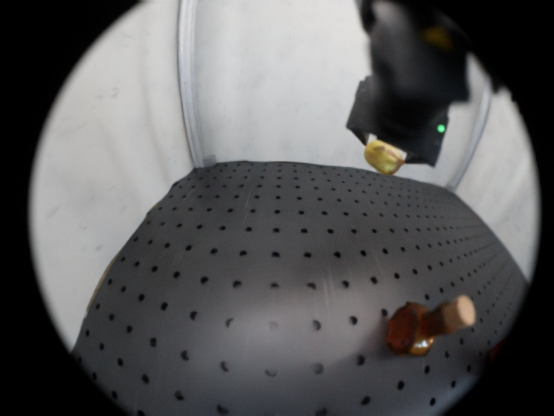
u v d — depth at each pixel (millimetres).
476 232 256
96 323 66
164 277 163
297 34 227
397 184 457
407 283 169
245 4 143
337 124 423
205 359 95
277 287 186
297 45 253
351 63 279
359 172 499
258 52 267
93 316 70
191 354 96
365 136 169
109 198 153
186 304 141
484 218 315
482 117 209
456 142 376
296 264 204
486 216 303
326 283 181
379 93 63
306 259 211
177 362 83
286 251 221
